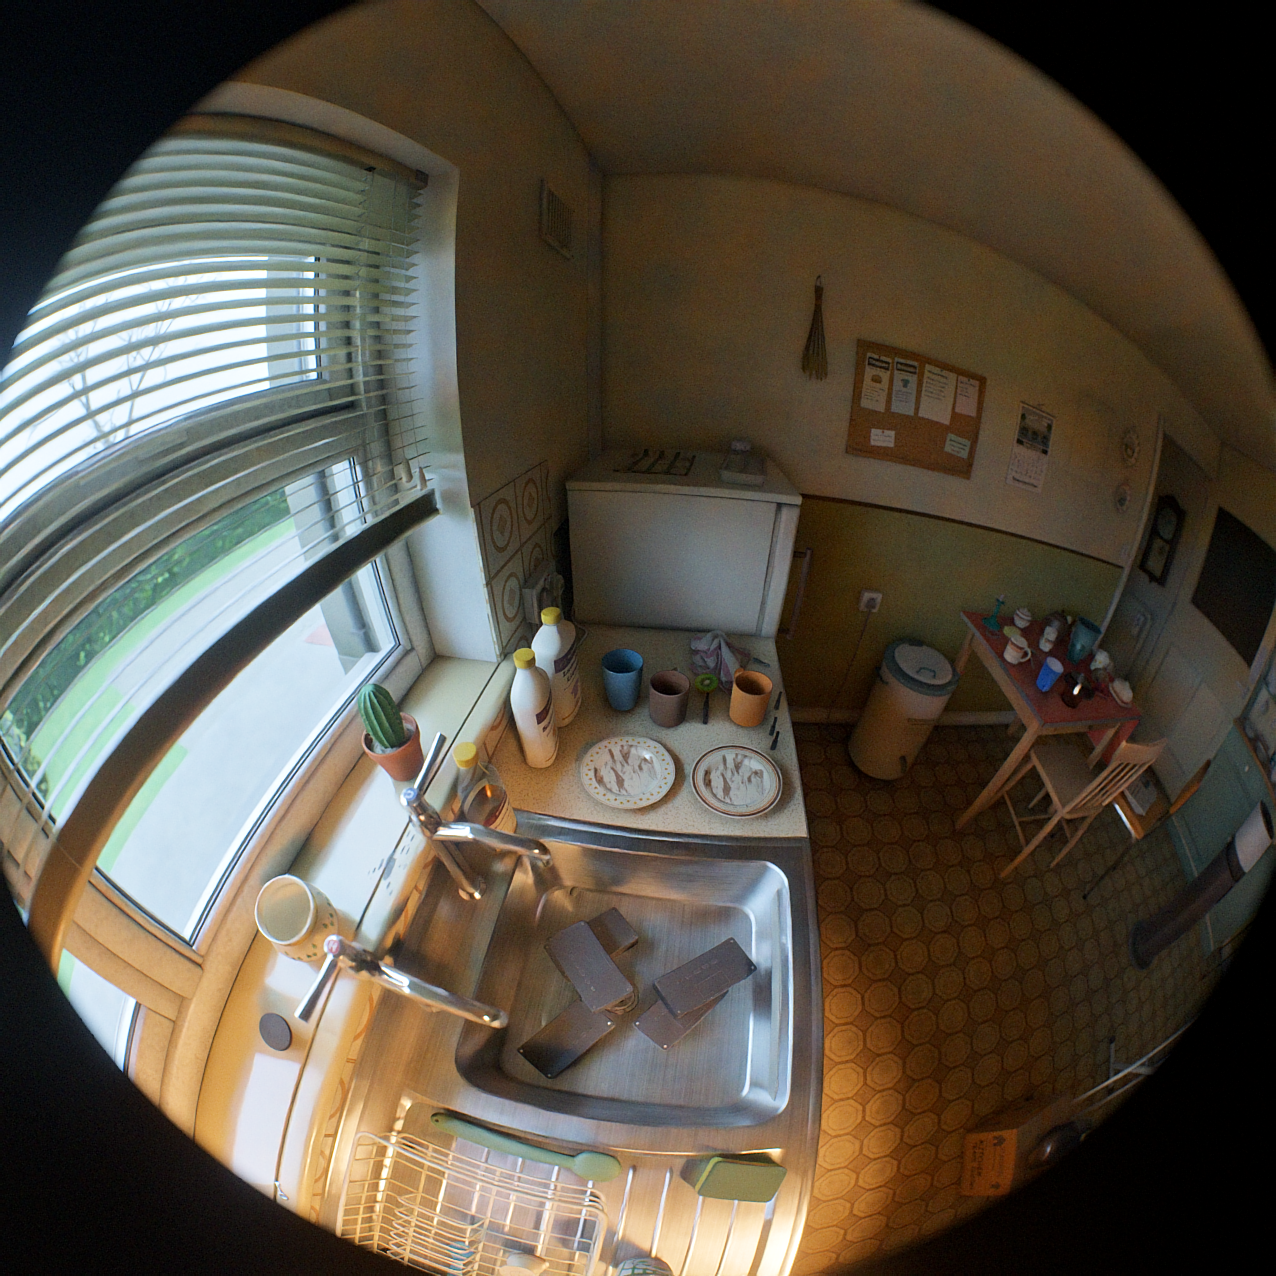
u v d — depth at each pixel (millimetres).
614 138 671
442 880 550
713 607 1129
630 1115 291
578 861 665
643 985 553
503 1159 186
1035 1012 573
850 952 1075
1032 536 1376
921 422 1257
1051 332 873
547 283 757
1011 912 1010
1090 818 940
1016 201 402
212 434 266
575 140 630
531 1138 226
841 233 938
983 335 1004
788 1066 317
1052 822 984
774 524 998
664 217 1011
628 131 631
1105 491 1138
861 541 1562
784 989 435
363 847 444
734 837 649
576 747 819
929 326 1056
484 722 668
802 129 513
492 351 606
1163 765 1176
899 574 1607
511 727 857
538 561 970
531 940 615
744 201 935
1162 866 712
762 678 877
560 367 951
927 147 387
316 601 384
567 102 462
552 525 1062
